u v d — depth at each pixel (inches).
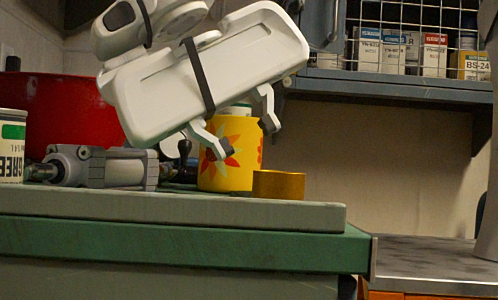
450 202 79.15
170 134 26.64
